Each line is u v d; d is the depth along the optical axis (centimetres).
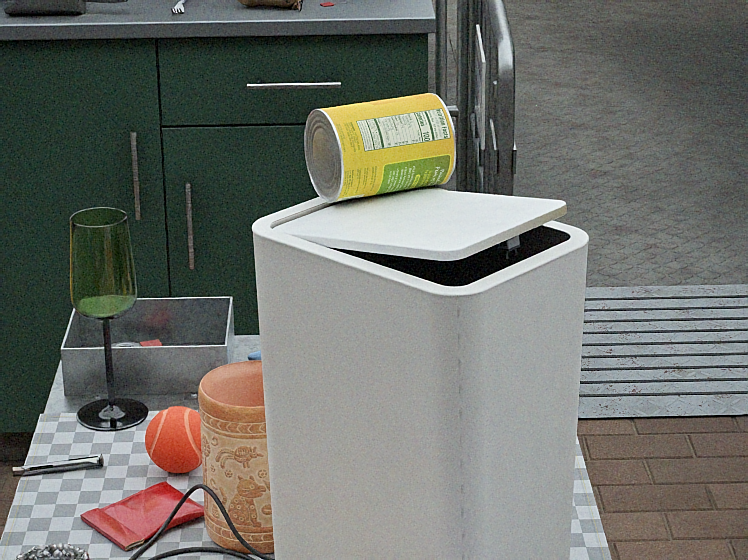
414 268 155.5
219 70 336.0
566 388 144.0
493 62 316.0
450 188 517.2
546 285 138.4
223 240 348.3
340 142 145.8
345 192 147.7
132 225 346.7
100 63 335.0
